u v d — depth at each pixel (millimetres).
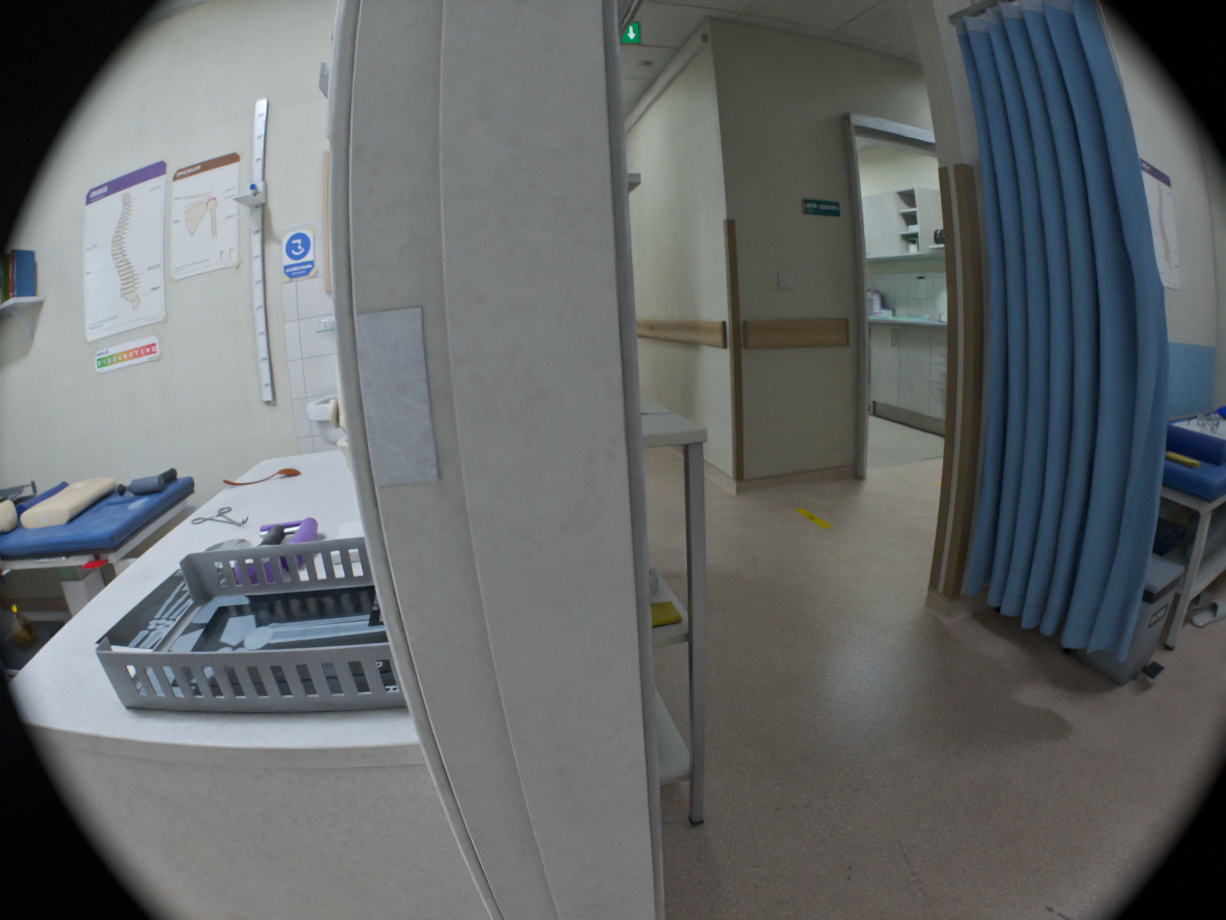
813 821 1073
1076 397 1161
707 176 3059
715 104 2770
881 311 5450
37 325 1537
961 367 1635
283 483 1140
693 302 3582
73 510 1326
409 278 244
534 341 256
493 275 244
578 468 274
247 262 1824
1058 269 1141
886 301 5559
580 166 241
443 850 433
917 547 2410
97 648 348
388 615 284
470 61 216
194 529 858
